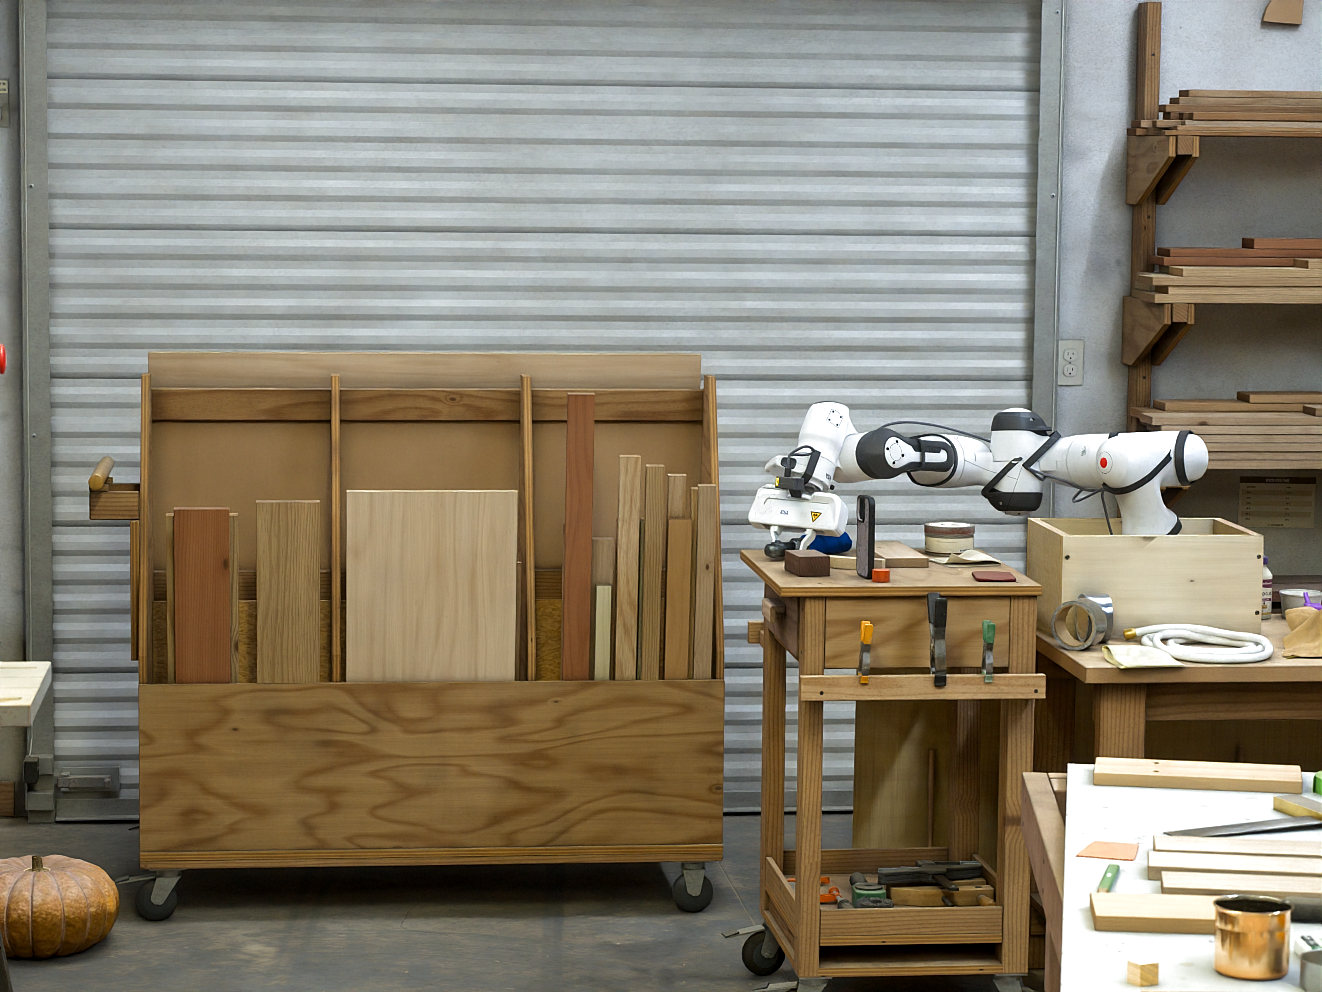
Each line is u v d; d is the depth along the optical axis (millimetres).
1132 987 3508
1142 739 5872
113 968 6386
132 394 7682
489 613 6746
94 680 7735
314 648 6722
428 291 7751
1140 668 5815
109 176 7644
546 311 7782
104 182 7640
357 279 7721
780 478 6157
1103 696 5855
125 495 6731
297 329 7724
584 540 6731
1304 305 8038
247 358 6949
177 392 6913
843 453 6265
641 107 7762
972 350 7917
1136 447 6196
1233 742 6565
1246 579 6169
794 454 6207
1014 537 7958
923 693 5780
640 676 6837
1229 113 7601
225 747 6722
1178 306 7592
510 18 7713
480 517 6695
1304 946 3627
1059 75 7820
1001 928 5936
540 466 7060
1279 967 3543
